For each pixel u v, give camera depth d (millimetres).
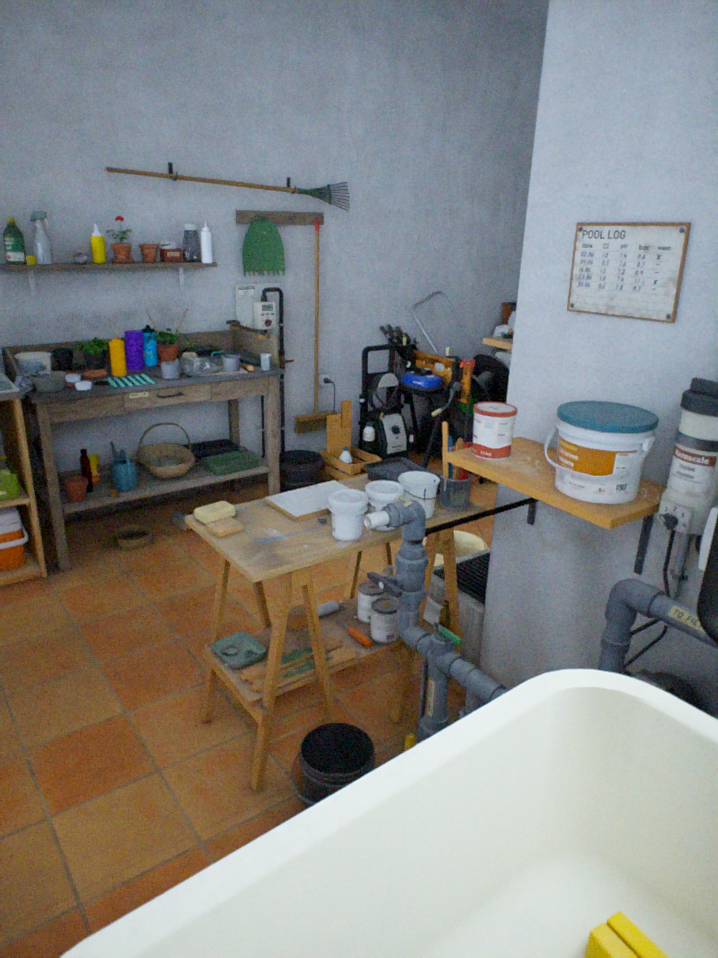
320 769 2133
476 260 4993
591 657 2041
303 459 4391
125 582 3227
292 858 125
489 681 1643
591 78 1701
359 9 3869
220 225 3824
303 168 4001
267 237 3961
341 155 4118
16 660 2654
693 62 1500
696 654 1759
